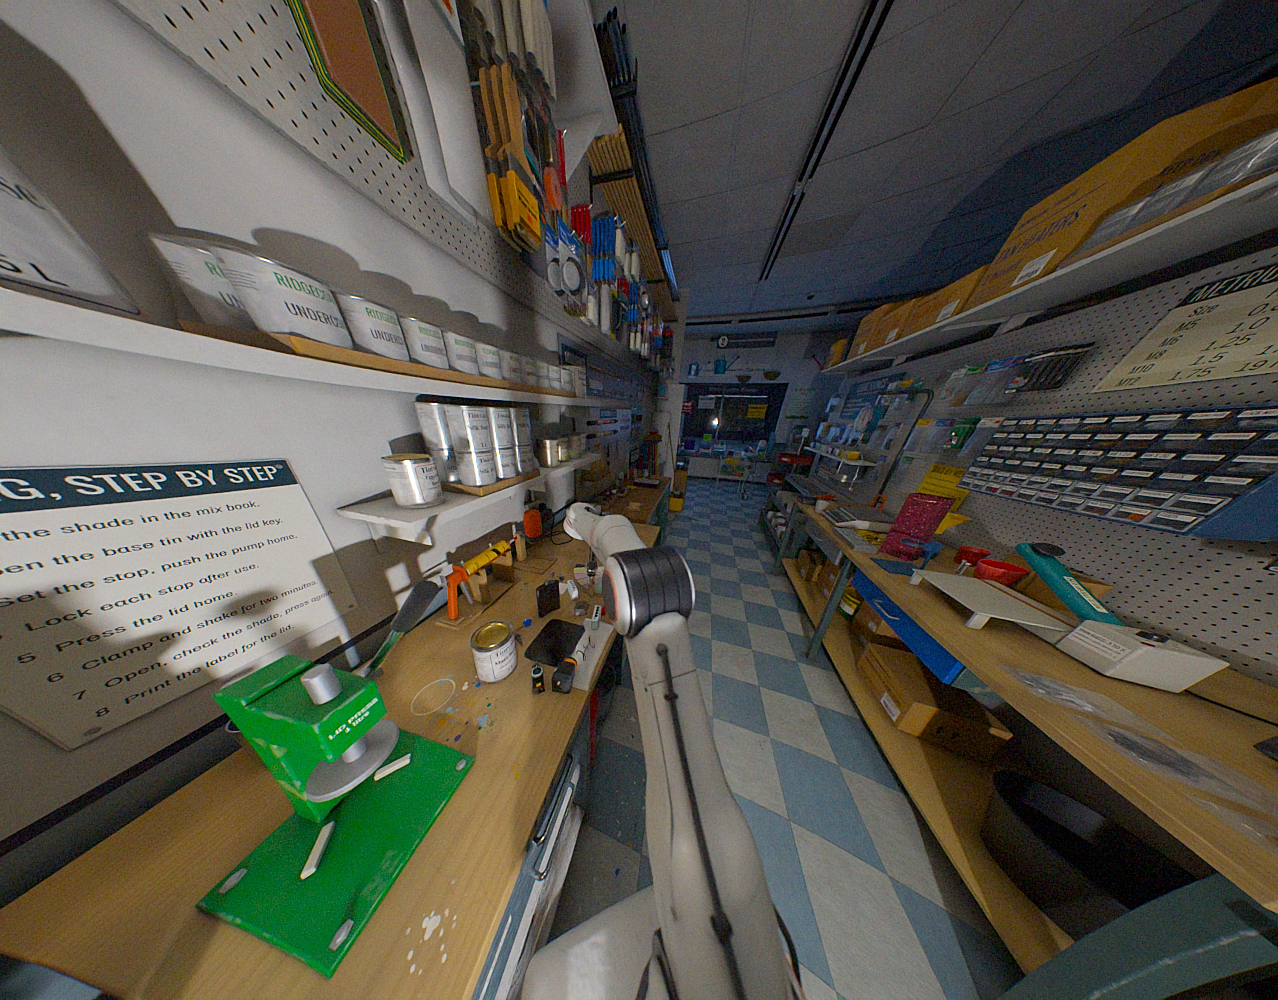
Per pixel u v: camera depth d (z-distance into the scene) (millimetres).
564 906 1031
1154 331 1318
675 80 1779
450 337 735
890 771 1441
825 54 1728
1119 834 1036
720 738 1485
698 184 2366
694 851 235
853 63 1703
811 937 1032
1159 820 697
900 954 1044
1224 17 2028
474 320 1031
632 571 292
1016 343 1713
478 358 834
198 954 475
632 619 284
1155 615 1165
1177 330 1277
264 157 619
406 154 800
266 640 667
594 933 402
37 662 507
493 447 932
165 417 539
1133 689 944
